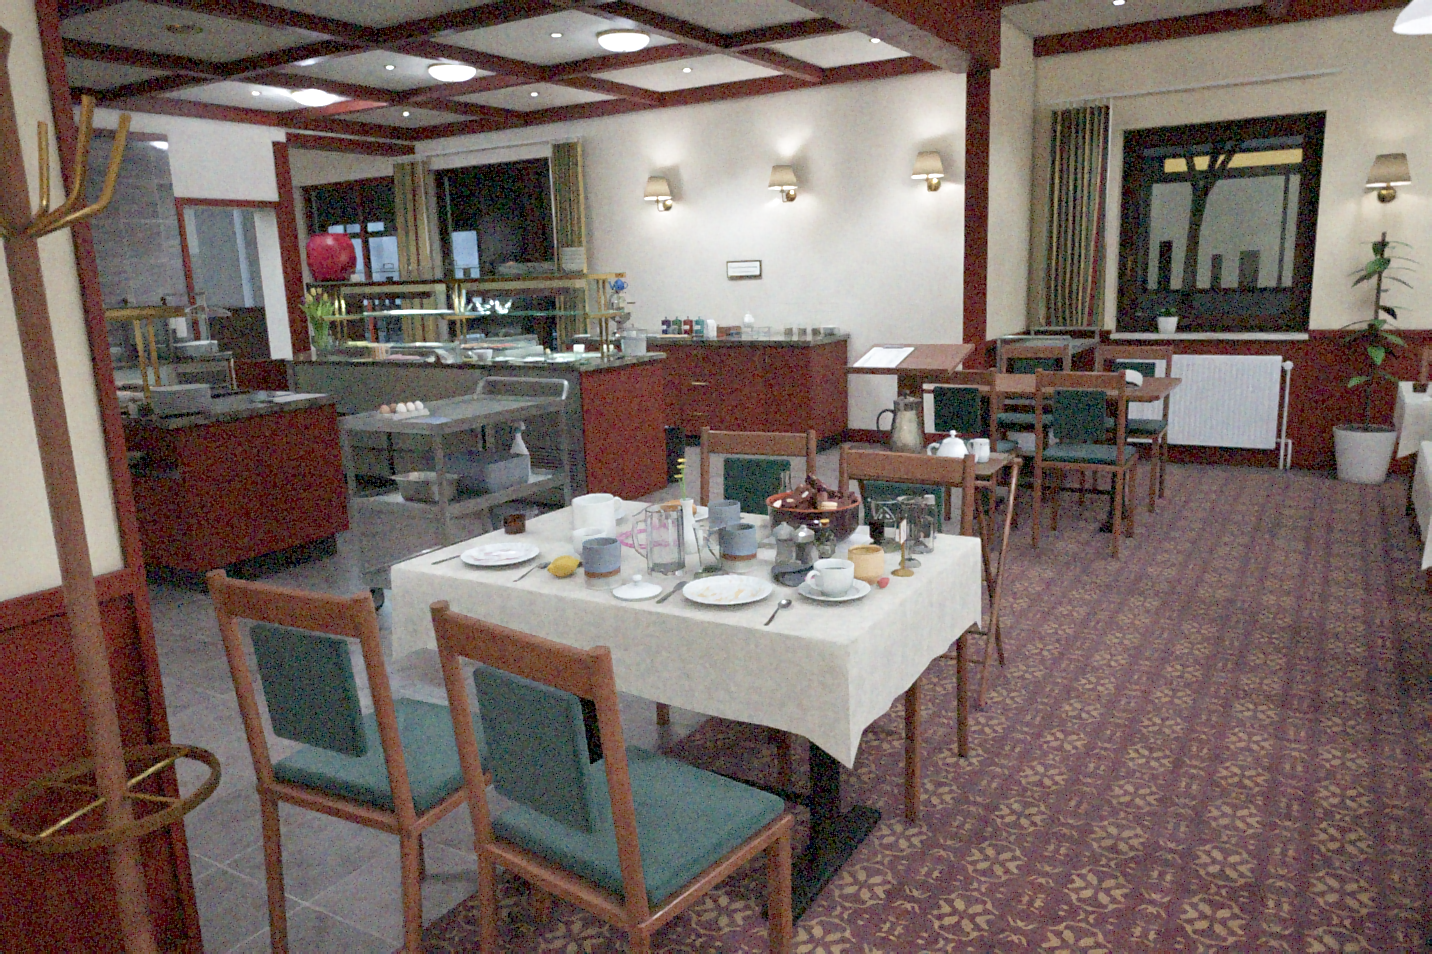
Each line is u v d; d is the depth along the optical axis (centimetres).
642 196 897.5
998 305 678.3
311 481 529.4
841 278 815.6
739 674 201.0
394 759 185.1
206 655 406.2
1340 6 609.7
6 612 177.9
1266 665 358.1
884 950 217.3
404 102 813.2
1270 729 310.5
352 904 240.2
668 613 207.7
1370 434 612.5
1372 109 616.9
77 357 186.2
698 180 865.5
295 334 925.5
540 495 637.1
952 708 333.2
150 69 698.0
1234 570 465.3
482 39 646.1
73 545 160.3
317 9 560.7
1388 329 633.0
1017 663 368.1
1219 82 643.7
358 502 439.8
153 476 485.1
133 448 527.8
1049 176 703.8
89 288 185.6
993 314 670.1
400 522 616.8
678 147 869.3
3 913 182.6
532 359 639.8
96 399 189.6
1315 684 341.1
